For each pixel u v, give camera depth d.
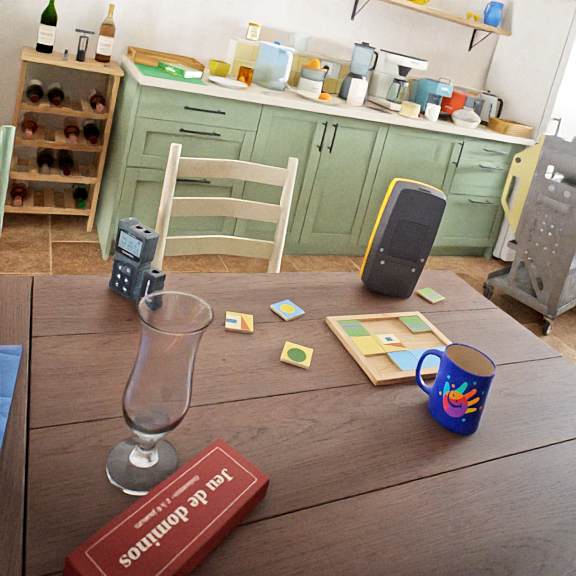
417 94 3.529
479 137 3.419
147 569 0.490
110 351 0.800
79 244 2.599
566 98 3.561
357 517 0.625
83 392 0.710
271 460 0.675
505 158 3.577
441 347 1.017
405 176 3.231
